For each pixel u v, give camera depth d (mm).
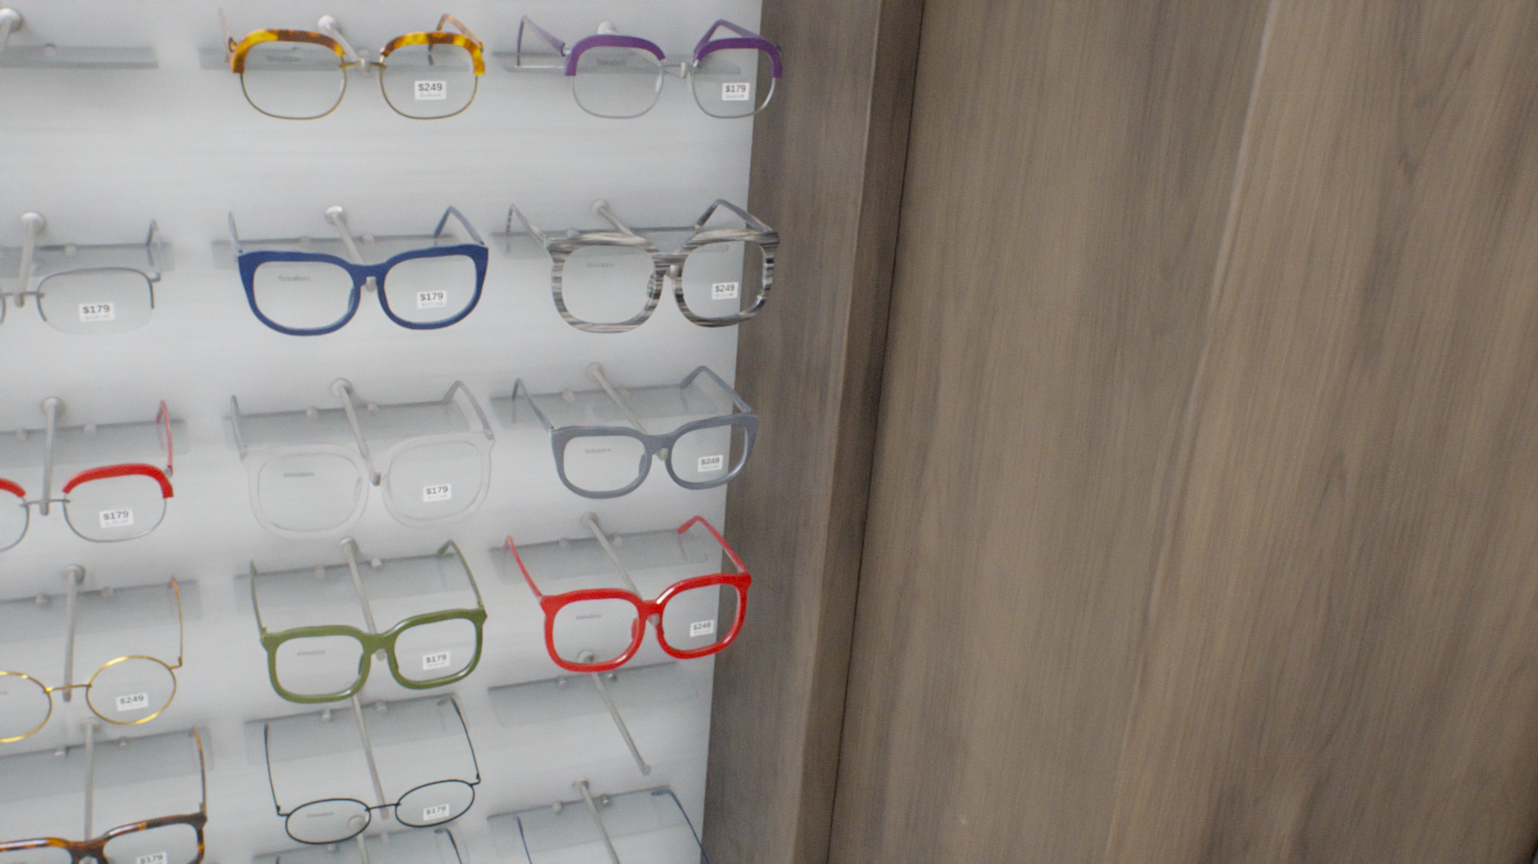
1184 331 683
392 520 1081
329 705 1120
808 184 984
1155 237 697
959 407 882
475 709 1168
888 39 882
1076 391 767
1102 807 775
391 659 952
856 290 940
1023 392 815
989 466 855
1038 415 803
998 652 862
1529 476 785
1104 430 747
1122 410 732
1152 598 722
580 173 1032
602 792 1244
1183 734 764
